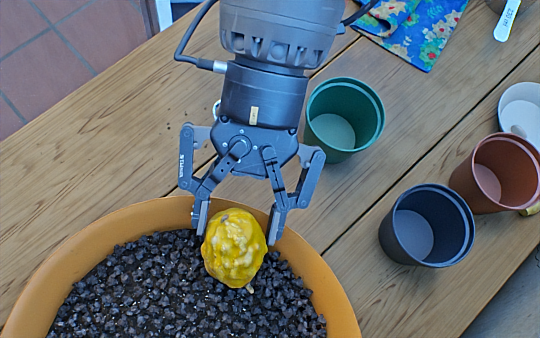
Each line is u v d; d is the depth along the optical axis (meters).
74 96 0.632
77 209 0.590
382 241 0.605
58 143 0.611
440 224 0.608
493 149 0.625
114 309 0.492
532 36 0.747
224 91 0.426
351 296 0.597
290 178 0.633
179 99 0.648
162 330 0.503
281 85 0.404
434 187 0.569
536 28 0.752
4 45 1.583
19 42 1.592
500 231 0.646
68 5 1.652
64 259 0.470
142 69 0.655
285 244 0.509
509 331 0.571
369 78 0.691
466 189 0.603
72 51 1.606
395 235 0.538
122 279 0.500
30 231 0.576
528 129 0.692
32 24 1.617
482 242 0.638
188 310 0.511
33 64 1.576
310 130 0.570
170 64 0.662
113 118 0.629
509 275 0.629
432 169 0.661
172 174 0.616
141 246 0.526
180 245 0.520
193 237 0.525
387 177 0.649
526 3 0.715
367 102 0.605
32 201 0.586
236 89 0.411
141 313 0.505
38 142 0.608
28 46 1.592
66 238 0.578
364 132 0.625
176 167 0.620
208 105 0.650
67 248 0.470
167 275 0.519
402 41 0.710
